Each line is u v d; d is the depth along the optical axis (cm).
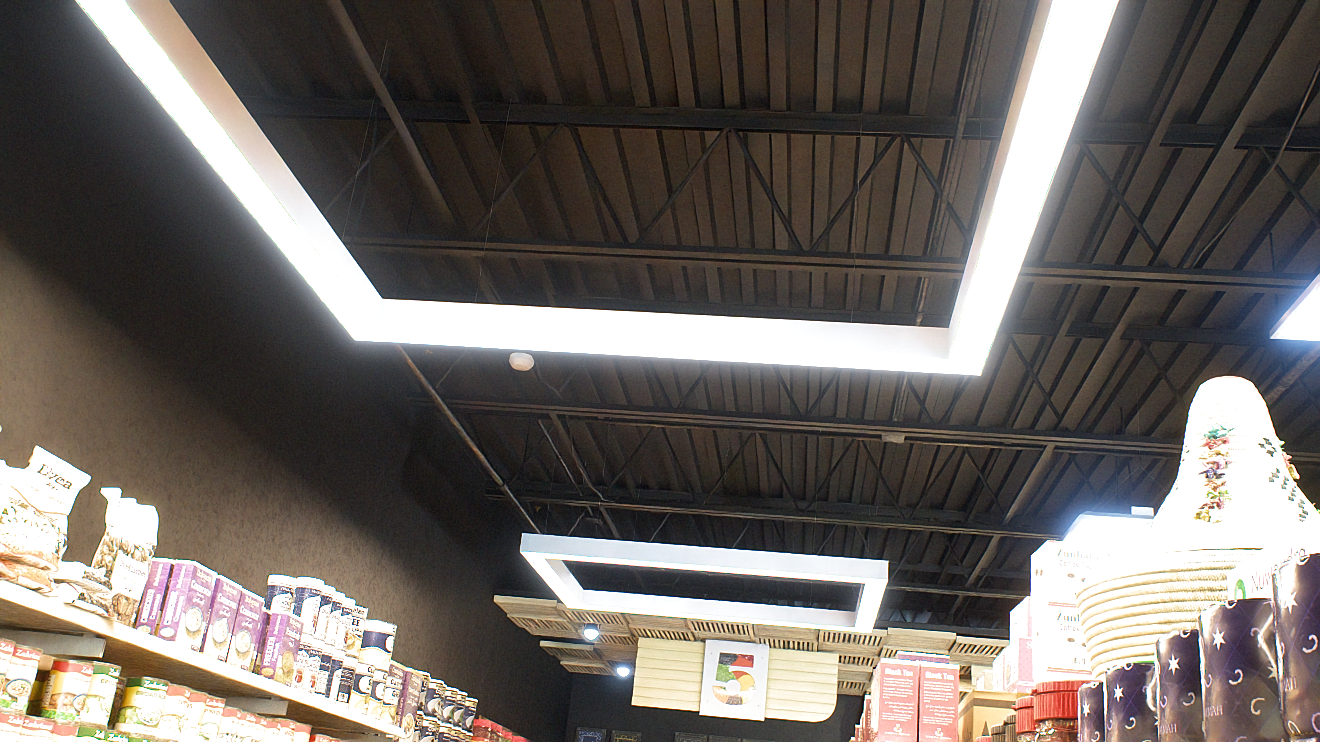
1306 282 370.8
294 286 537.6
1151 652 159.0
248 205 316.9
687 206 484.4
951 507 813.8
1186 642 40.4
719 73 400.7
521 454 815.0
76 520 387.9
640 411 540.1
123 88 399.7
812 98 408.3
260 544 518.9
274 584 333.5
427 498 738.4
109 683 235.2
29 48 351.7
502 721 952.6
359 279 369.5
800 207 476.0
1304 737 30.0
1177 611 157.3
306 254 340.9
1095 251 463.3
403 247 412.6
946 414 529.8
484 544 871.7
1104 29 218.9
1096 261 466.9
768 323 372.7
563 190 482.6
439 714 474.9
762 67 395.3
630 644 1012.7
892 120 407.7
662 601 781.6
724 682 937.5
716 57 392.9
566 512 928.1
